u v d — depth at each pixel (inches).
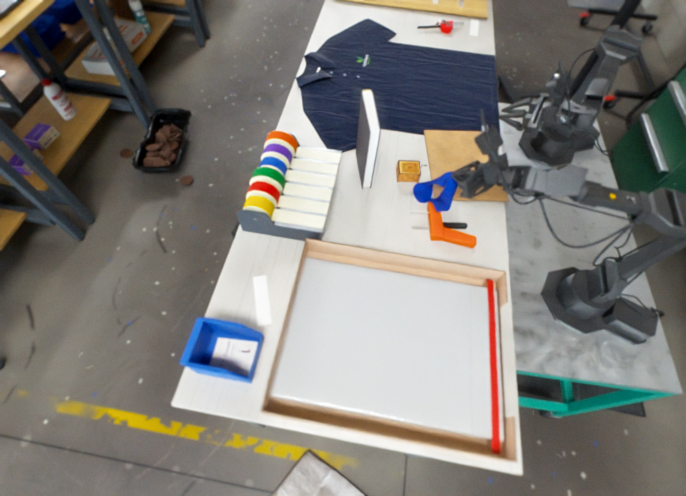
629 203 29.11
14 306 69.33
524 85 107.76
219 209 82.04
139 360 65.05
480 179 32.97
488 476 57.77
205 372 29.88
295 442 59.33
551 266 46.04
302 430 29.26
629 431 61.67
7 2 56.14
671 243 31.71
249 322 33.55
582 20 123.81
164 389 62.76
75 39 97.95
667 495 57.22
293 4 126.40
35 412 60.38
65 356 65.01
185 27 117.45
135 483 55.90
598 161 55.48
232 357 31.71
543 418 62.28
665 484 57.96
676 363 67.71
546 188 29.38
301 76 51.28
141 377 63.63
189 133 93.68
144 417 60.50
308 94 49.63
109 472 56.51
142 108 88.61
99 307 69.74
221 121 96.25
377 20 59.64
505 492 56.77
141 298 70.91
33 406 60.82
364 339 31.99
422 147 45.45
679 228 28.05
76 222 79.17
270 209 35.98
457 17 60.83
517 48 117.20
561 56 115.72
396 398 29.63
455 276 36.44
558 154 54.82
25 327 67.39
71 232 73.74
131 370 64.16
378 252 35.29
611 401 46.97
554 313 42.49
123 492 55.29
